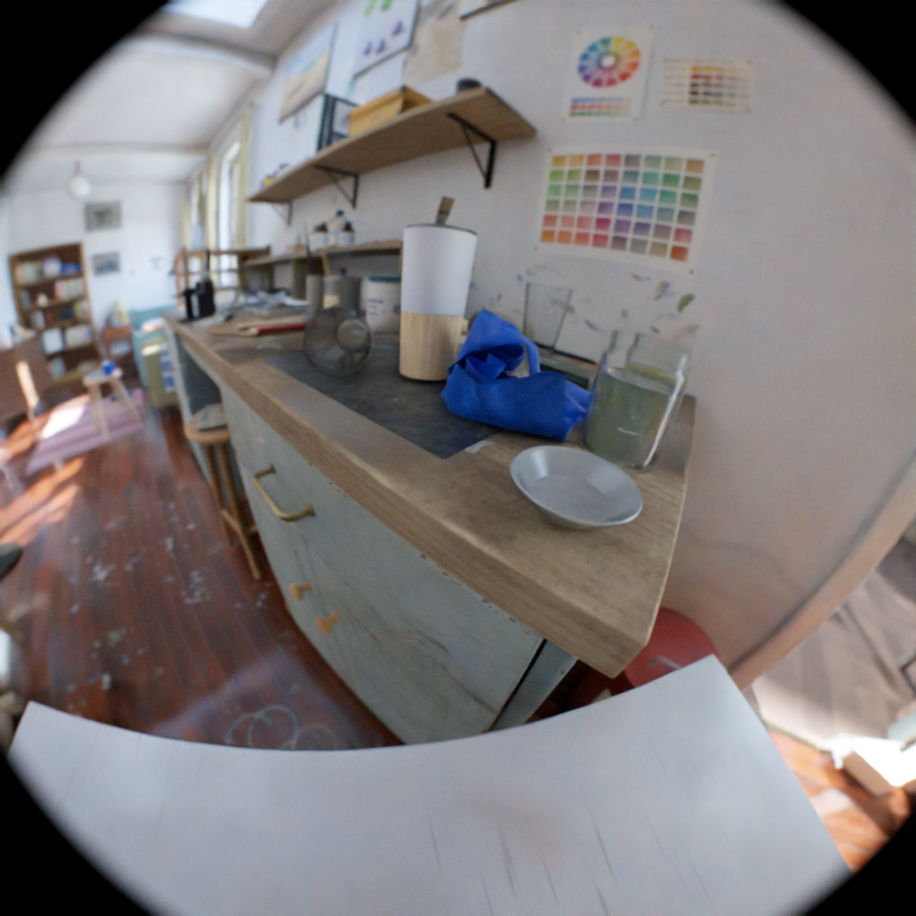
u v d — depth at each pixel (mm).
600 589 152
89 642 603
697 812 120
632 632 130
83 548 876
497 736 171
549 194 665
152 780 92
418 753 156
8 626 422
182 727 546
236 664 760
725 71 304
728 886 74
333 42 761
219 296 2621
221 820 92
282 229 1468
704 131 405
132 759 96
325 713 716
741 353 556
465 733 322
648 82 408
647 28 328
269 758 132
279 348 500
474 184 768
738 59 273
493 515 194
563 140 583
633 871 95
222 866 71
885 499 414
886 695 667
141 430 1782
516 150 658
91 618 670
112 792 73
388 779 139
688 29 287
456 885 92
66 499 1051
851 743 506
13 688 333
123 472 1360
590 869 99
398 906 79
